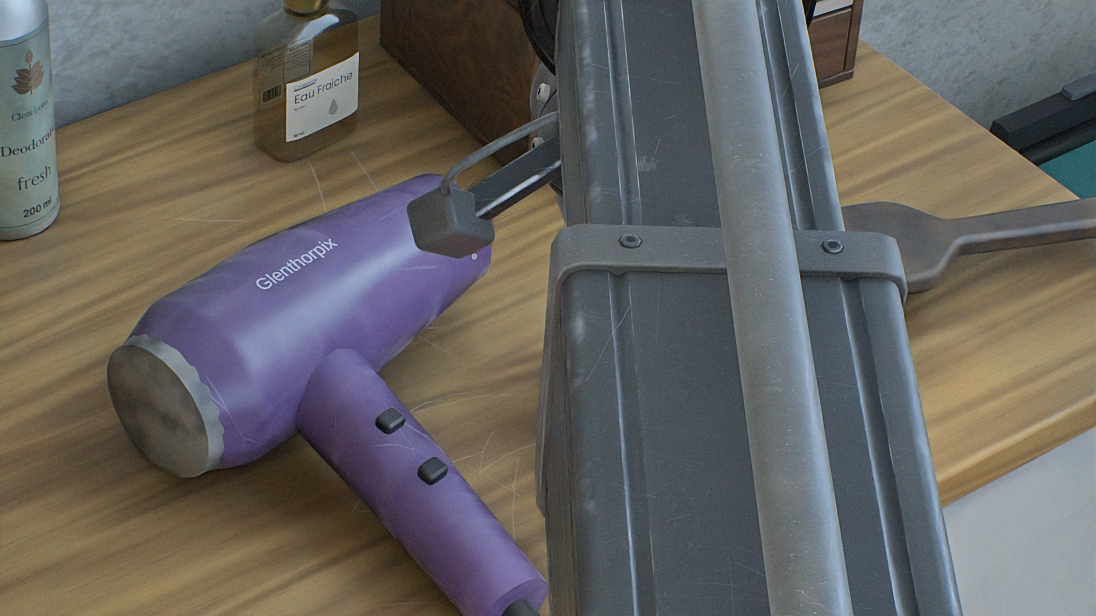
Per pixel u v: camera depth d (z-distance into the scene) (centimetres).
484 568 111.3
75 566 114.3
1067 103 179.3
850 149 139.9
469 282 124.4
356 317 117.9
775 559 51.1
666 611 54.7
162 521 116.7
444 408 123.2
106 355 124.5
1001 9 184.6
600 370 60.1
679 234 63.6
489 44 134.1
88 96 139.9
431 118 139.8
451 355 126.0
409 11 140.3
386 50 143.8
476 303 128.9
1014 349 128.6
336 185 135.1
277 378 115.1
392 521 113.9
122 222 132.0
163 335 114.5
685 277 62.7
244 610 113.0
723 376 60.2
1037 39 189.2
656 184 66.7
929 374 126.9
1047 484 129.7
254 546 115.9
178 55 142.1
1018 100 191.8
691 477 57.7
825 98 143.2
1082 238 132.3
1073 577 136.8
